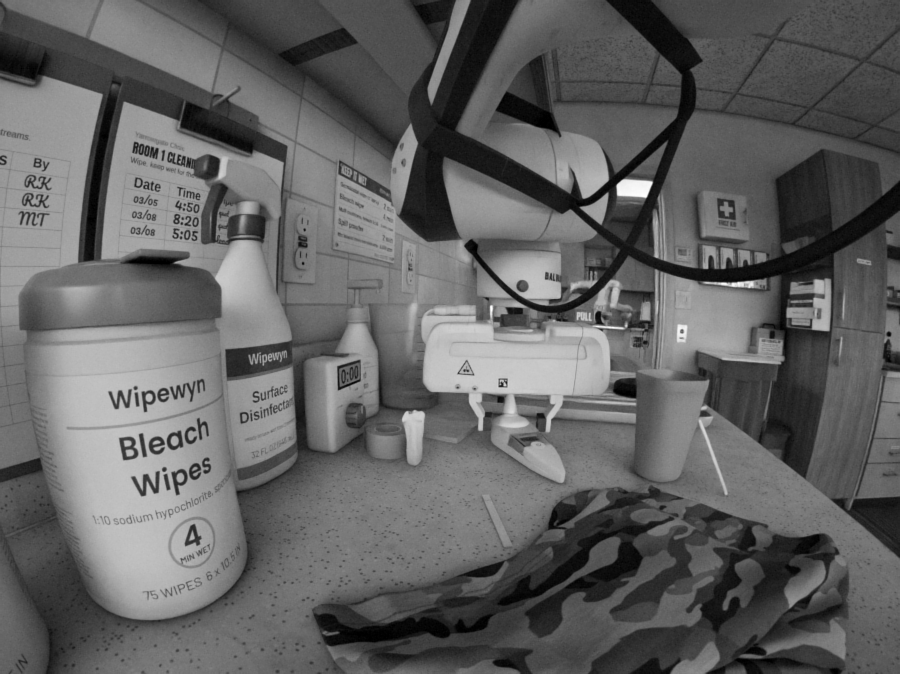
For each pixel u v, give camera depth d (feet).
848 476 4.017
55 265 0.568
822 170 3.762
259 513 0.807
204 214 0.792
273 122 1.270
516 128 0.767
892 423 3.560
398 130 2.073
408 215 0.839
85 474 0.346
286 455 1.048
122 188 0.701
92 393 0.346
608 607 0.433
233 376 0.855
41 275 0.314
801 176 4.446
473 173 0.732
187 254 0.421
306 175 1.534
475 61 0.433
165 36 0.706
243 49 1.011
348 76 1.430
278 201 1.008
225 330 0.837
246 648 0.405
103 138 0.653
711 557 0.495
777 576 0.373
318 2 0.897
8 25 0.279
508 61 0.425
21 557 0.406
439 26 1.076
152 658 0.333
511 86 1.500
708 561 0.482
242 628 0.444
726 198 5.659
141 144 0.718
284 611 0.502
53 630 0.298
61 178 0.534
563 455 1.239
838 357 3.961
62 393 0.327
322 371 1.181
